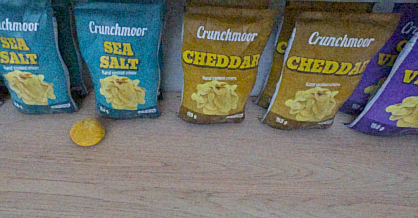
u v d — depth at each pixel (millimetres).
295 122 525
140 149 501
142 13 432
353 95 578
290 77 471
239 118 550
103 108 549
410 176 464
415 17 463
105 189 426
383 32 418
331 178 455
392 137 546
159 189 429
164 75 641
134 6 430
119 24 433
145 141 519
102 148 501
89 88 672
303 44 437
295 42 437
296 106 502
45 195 415
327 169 471
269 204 410
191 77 486
